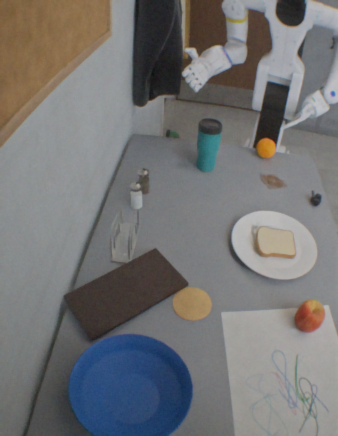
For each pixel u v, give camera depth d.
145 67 1.214
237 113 3.181
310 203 1.125
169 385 0.658
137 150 1.302
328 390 0.660
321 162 2.664
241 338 0.768
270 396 0.661
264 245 0.944
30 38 0.460
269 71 1.337
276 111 1.440
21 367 0.606
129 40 1.150
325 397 0.649
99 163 1.035
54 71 0.576
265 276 0.900
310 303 0.760
